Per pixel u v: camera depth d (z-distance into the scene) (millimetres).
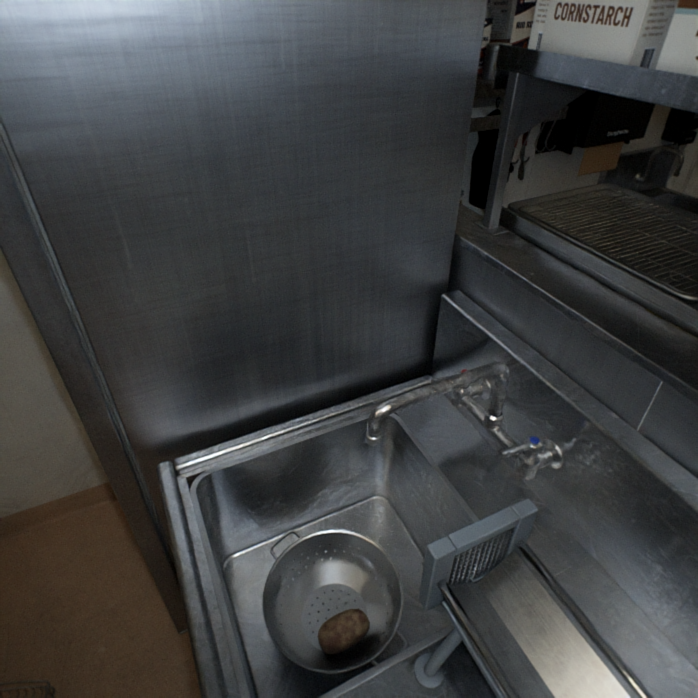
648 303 841
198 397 1006
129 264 799
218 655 748
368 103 825
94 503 1974
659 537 740
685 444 720
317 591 1114
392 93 834
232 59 705
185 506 961
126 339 868
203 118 730
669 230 1011
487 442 1092
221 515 1110
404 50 803
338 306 1034
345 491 1269
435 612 1100
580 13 771
